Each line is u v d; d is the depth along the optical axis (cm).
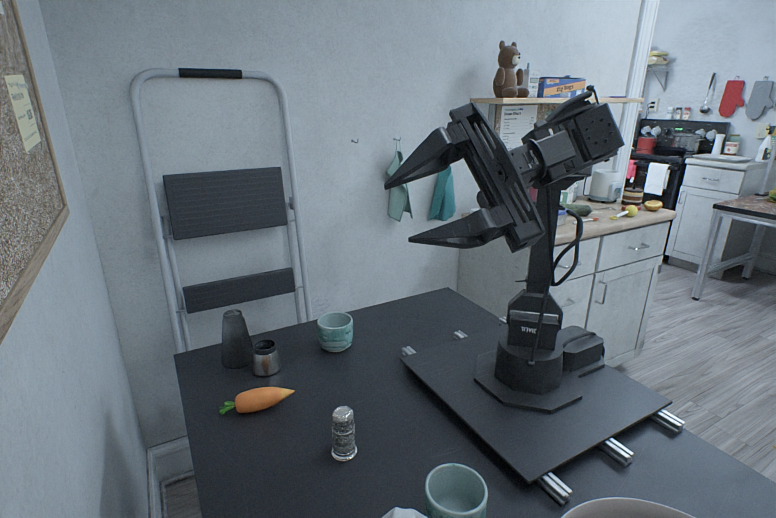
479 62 178.6
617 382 88.5
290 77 144.9
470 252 196.3
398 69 162.5
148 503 138.0
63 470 60.1
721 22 364.0
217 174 137.7
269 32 137.8
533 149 41.9
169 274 136.9
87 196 127.7
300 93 148.0
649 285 212.6
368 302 188.2
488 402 82.6
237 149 143.7
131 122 127.4
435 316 120.4
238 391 89.8
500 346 86.6
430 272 199.9
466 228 39.2
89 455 75.9
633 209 189.5
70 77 117.7
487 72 181.9
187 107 133.2
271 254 160.4
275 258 161.6
